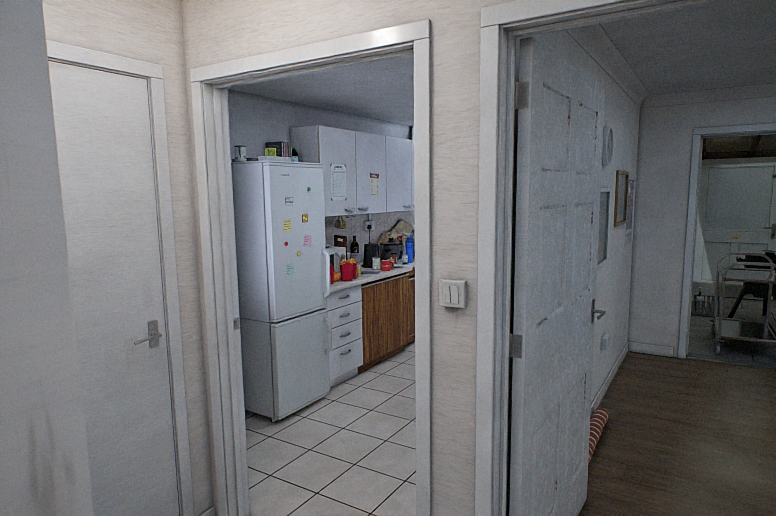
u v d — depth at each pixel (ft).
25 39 1.845
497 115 4.934
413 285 17.310
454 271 5.417
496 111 4.923
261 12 6.367
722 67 11.843
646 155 15.716
